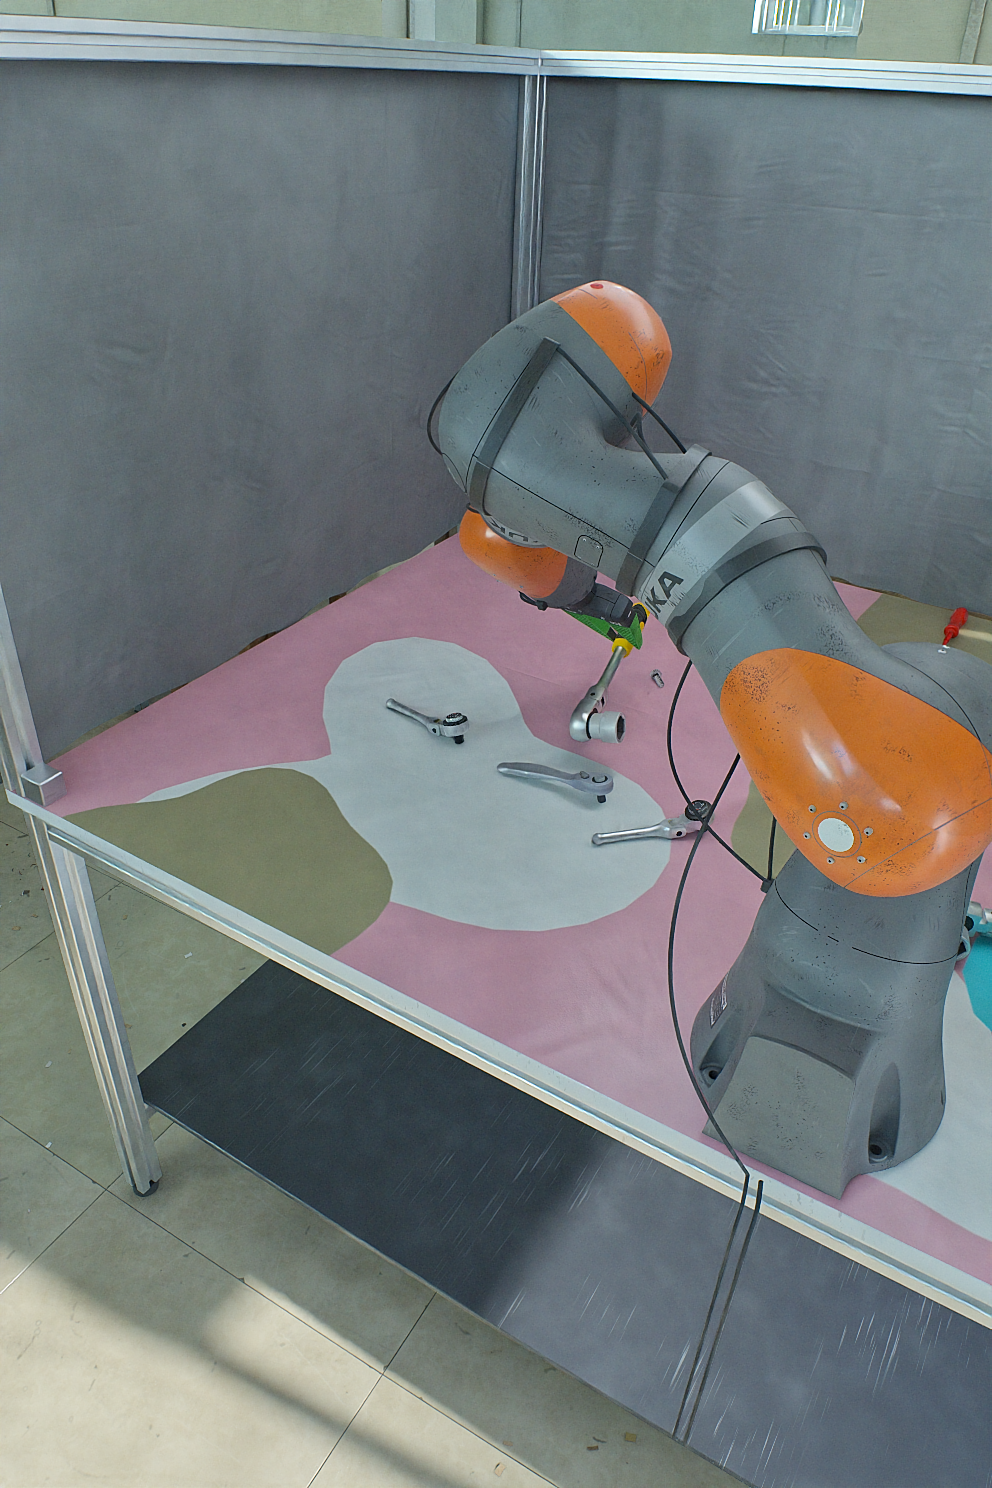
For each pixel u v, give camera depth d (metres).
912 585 1.903
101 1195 1.799
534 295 2.015
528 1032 1.021
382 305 1.709
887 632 1.791
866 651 0.736
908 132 1.584
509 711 1.533
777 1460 1.265
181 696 1.543
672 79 1.684
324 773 1.386
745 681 0.765
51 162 1.137
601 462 0.808
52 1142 1.886
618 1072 0.982
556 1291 1.446
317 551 1.774
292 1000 1.893
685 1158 0.963
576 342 0.818
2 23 0.991
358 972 1.086
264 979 1.934
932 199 1.613
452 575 1.939
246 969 2.271
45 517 1.288
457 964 1.097
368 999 1.119
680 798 1.360
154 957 2.292
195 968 2.268
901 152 1.602
